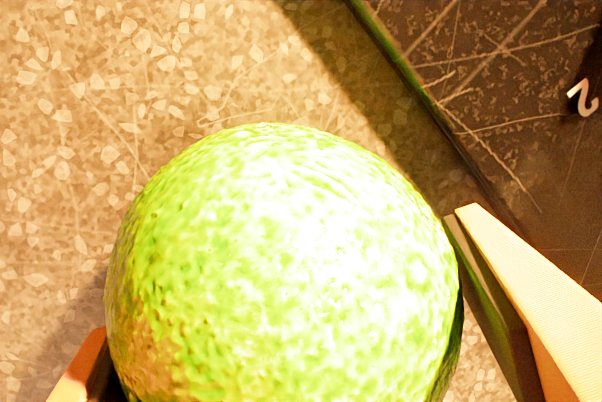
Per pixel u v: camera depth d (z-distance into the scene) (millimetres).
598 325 69
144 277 84
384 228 84
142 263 85
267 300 78
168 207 86
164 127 114
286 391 78
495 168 120
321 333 78
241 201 83
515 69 116
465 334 136
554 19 115
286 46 114
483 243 93
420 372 84
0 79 107
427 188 126
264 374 78
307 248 80
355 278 80
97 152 113
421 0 110
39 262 116
